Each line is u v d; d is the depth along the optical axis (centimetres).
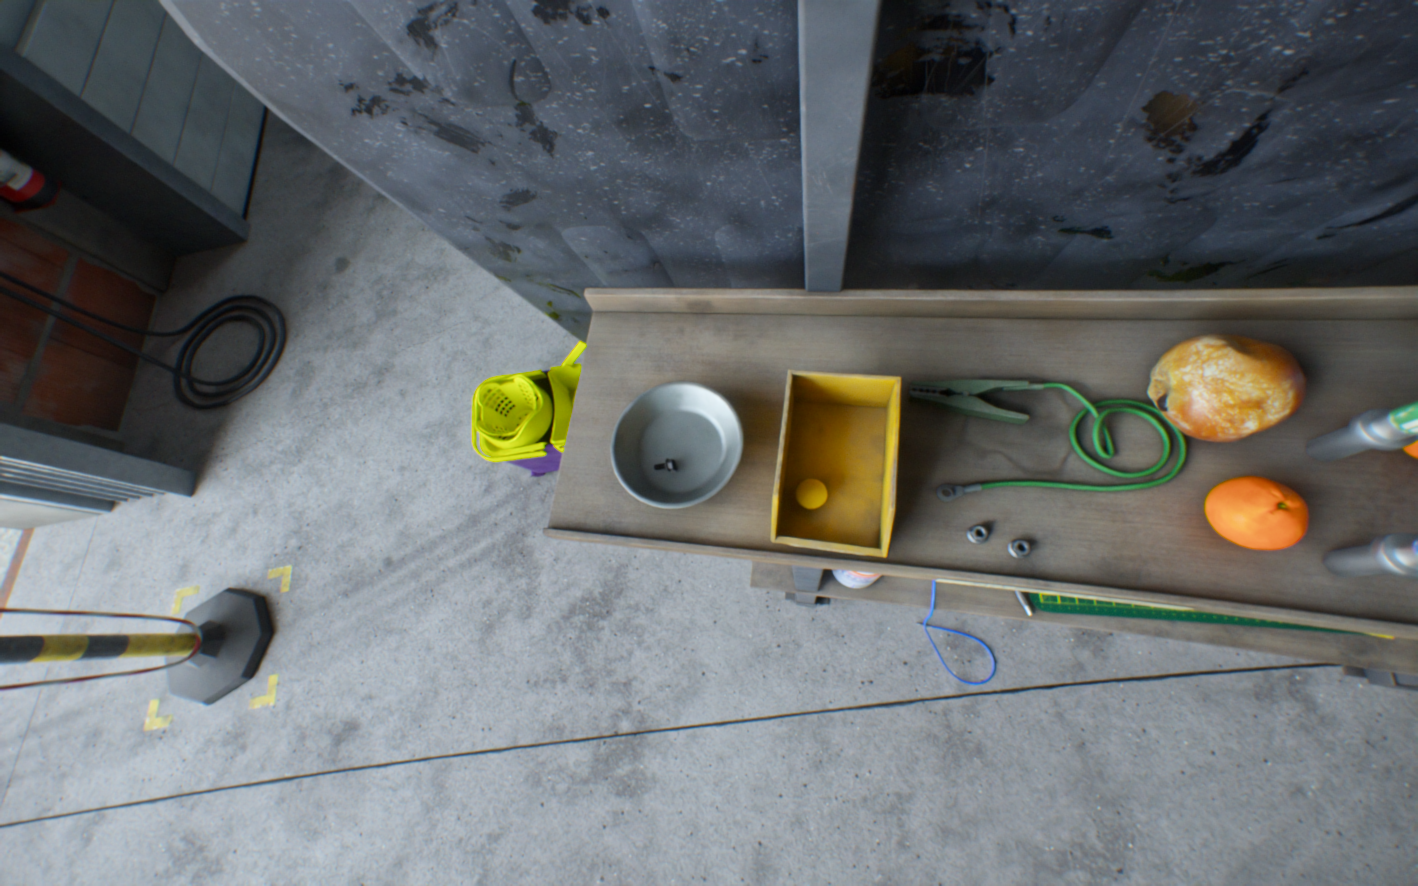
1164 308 57.3
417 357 184.1
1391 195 48.5
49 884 145.5
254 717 150.8
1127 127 42.2
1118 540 52.4
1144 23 34.0
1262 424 50.3
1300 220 52.6
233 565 168.6
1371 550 44.7
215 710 153.5
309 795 141.1
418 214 65.6
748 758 126.4
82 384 187.1
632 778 129.2
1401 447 46.2
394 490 167.8
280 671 154.0
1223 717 114.6
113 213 202.0
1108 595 50.3
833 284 61.0
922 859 114.7
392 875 131.4
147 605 169.0
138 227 208.3
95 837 147.4
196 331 204.7
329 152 54.9
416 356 184.4
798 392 60.6
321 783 141.6
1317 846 106.4
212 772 147.7
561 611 145.9
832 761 123.3
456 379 178.1
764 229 61.3
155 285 212.9
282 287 207.0
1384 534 49.3
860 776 121.4
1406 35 33.8
